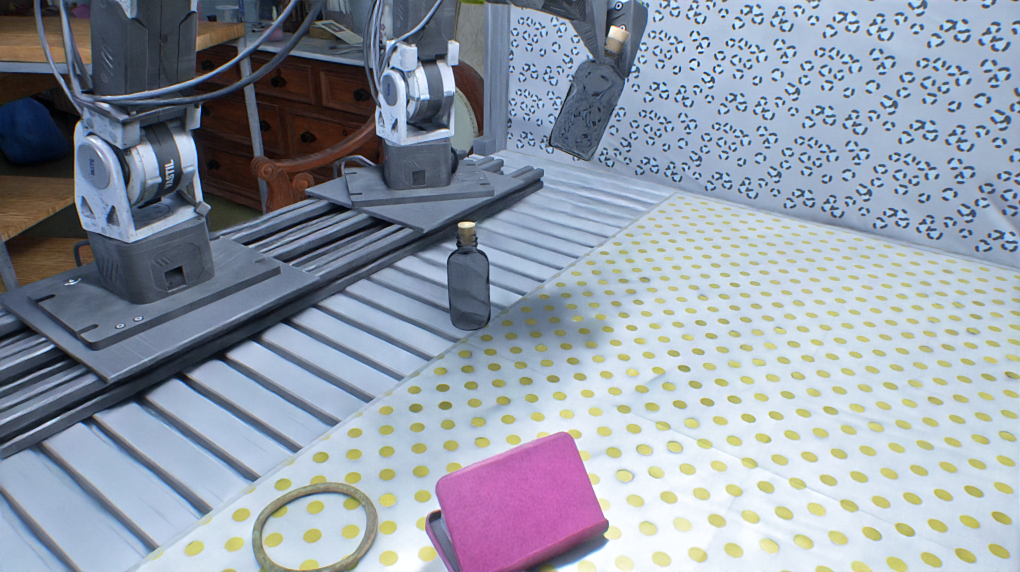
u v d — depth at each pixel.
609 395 0.548
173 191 0.592
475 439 0.499
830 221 0.881
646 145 0.997
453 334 0.629
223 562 0.400
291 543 0.413
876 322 0.657
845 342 0.624
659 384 0.563
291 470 0.468
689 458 0.484
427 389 0.552
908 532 0.427
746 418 0.525
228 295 0.613
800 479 0.467
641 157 1.009
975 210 0.781
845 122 0.828
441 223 0.779
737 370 0.582
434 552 0.409
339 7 2.935
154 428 0.506
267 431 0.514
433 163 0.834
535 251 0.792
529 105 1.094
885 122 0.803
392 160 0.823
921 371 0.585
